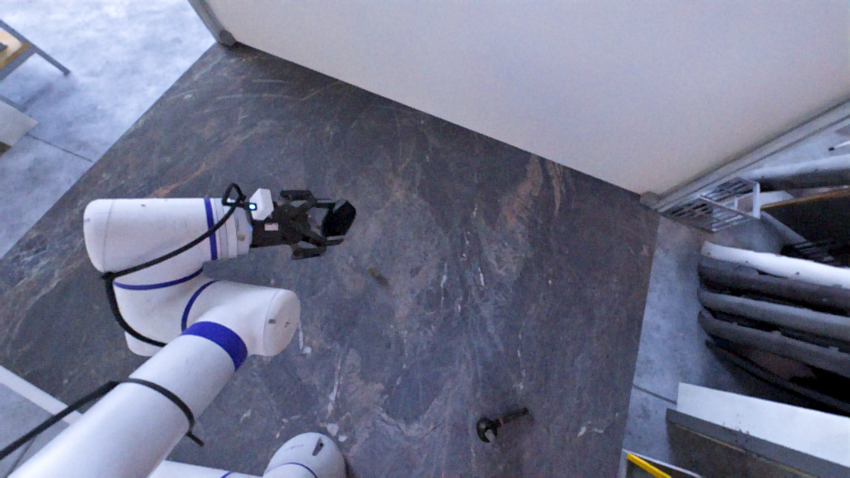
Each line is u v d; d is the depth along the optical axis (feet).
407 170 3.204
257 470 2.236
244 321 1.244
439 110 3.360
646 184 3.050
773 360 5.220
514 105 2.852
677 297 5.548
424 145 3.326
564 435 2.400
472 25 2.320
